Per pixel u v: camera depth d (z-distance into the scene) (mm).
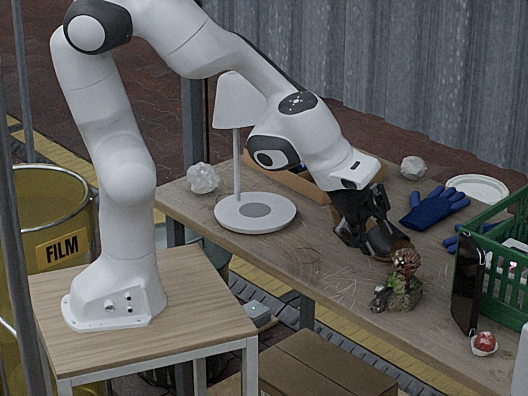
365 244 1787
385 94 2474
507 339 1778
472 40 2201
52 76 5499
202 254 2168
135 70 5565
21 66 3899
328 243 2106
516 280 1759
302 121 1627
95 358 1818
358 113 4976
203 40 1608
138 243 1869
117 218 1822
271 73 1736
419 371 2978
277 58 2726
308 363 2538
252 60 1713
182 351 1861
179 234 2370
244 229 2129
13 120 4793
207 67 1630
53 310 1962
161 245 2888
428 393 2907
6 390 1127
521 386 1105
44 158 4409
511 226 1979
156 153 4539
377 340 3131
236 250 2104
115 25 1562
